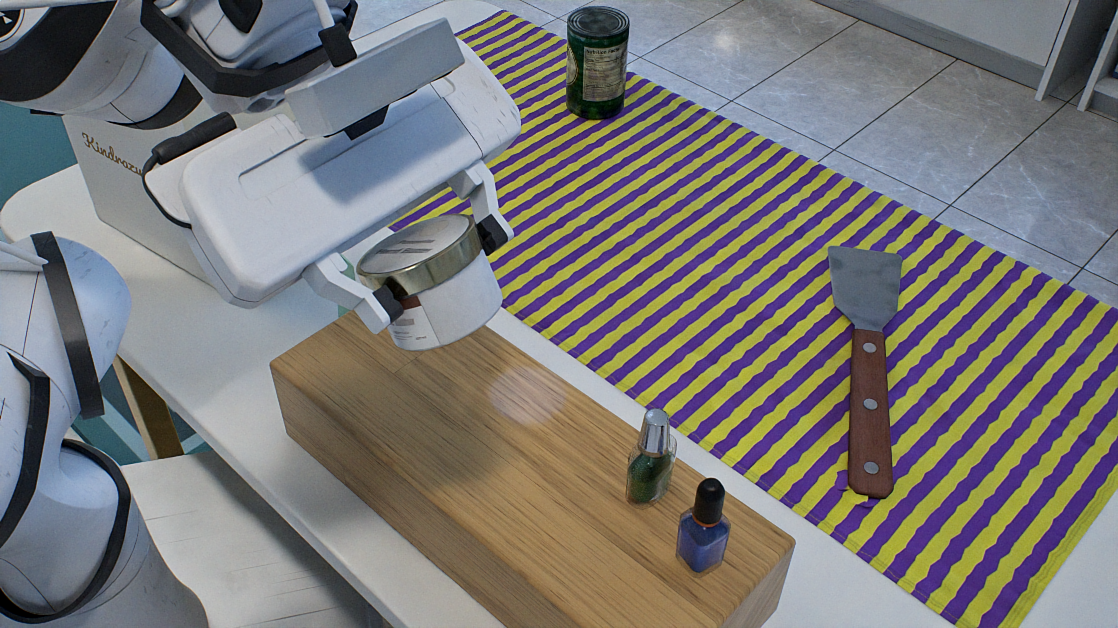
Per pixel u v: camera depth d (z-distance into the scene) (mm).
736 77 2758
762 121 2607
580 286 1035
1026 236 2289
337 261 531
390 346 847
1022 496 855
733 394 933
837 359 966
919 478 867
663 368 955
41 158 2452
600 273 1049
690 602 680
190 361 956
